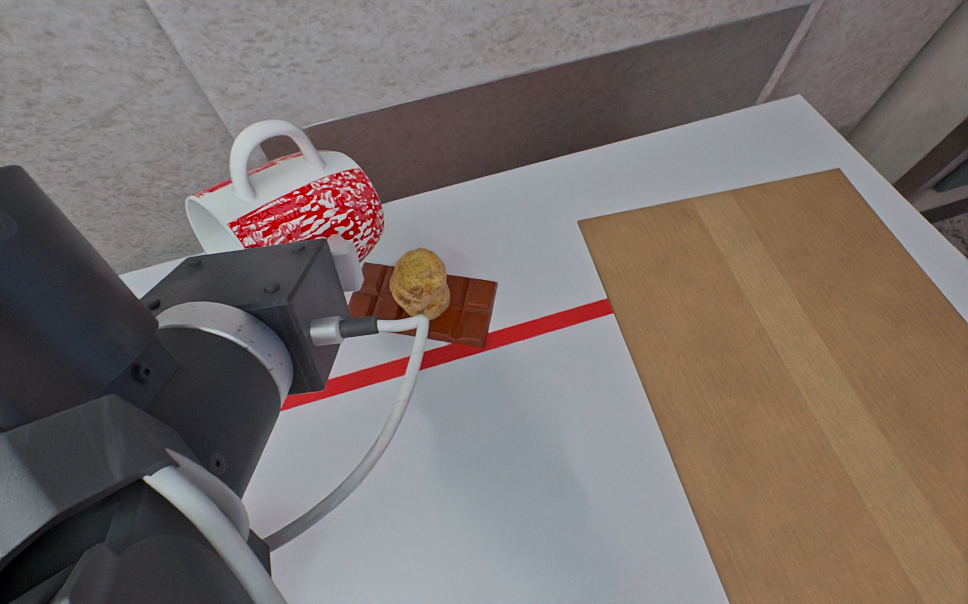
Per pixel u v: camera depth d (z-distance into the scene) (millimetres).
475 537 390
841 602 353
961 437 405
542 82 740
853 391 428
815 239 510
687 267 500
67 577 70
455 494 407
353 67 629
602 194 560
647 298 485
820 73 1031
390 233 547
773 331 460
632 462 412
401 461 422
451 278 504
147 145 710
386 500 407
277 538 135
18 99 607
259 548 117
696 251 510
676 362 450
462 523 395
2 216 92
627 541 383
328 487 414
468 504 402
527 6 629
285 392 174
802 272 491
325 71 622
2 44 554
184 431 121
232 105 623
